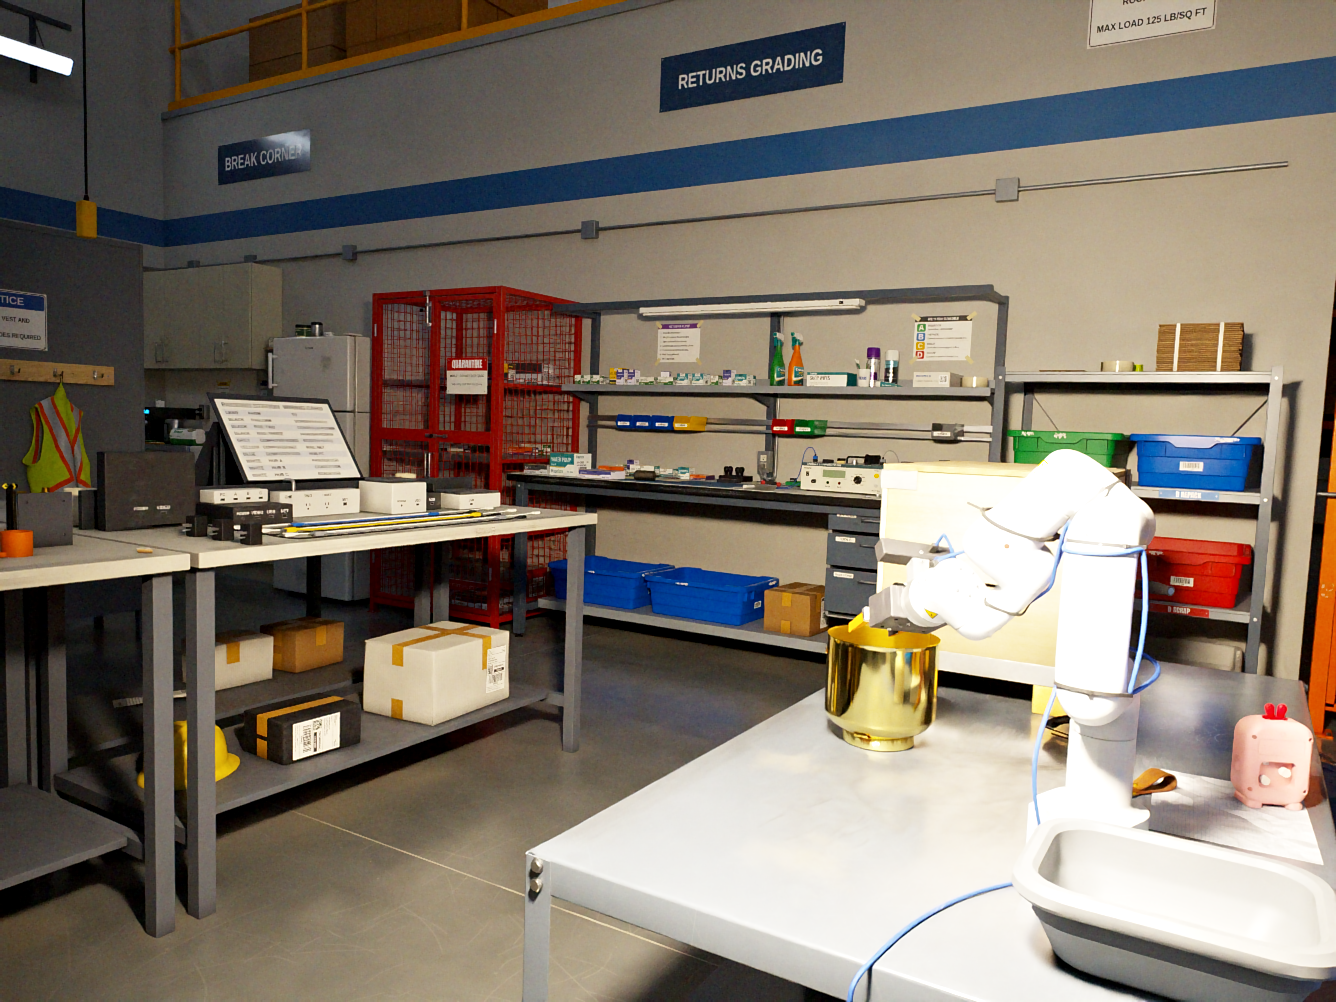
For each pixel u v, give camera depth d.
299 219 7.077
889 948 1.030
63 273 4.442
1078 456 1.241
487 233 6.147
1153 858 1.102
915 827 1.352
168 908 2.144
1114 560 1.113
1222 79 4.018
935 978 0.976
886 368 4.662
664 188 5.448
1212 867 1.071
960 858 1.257
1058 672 1.164
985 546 1.291
